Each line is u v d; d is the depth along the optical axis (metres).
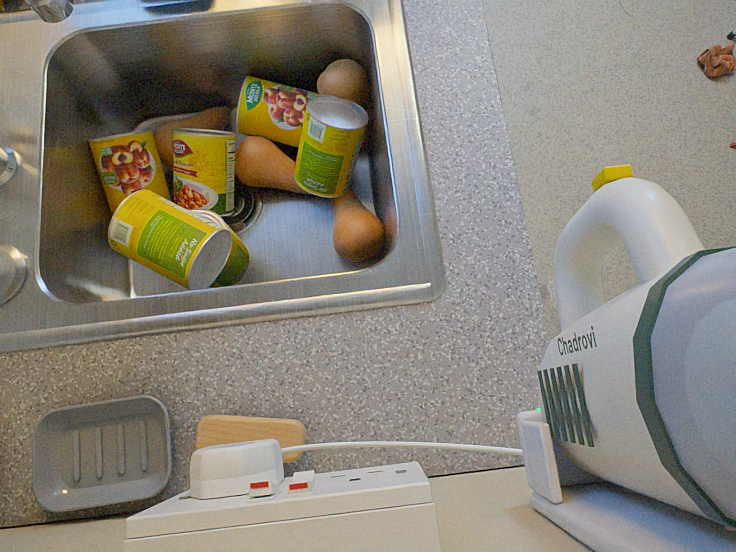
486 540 0.260
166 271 0.541
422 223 0.531
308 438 0.486
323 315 0.513
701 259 0.180
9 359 0.508
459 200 0.539
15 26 0.598
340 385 0.497
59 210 0.577
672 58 1.595
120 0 0.602
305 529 0.243
